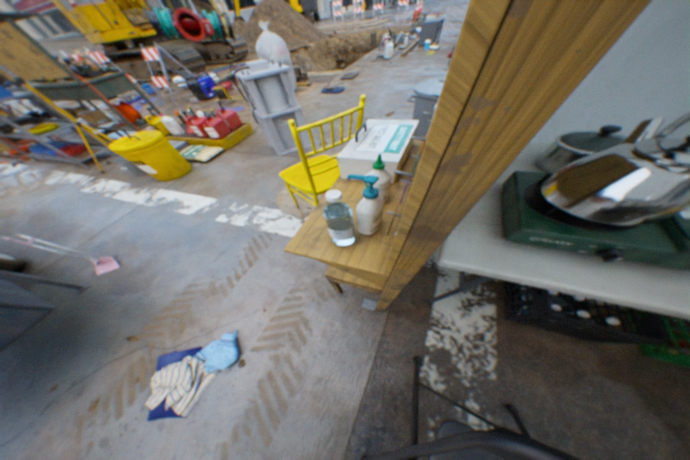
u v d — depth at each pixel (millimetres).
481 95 107
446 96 112
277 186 1936
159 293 1307
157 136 1942
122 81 2612
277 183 1969
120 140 1992
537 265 443
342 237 465
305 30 8272
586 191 361
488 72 98
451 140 134
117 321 1213
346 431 796
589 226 410
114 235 1737
